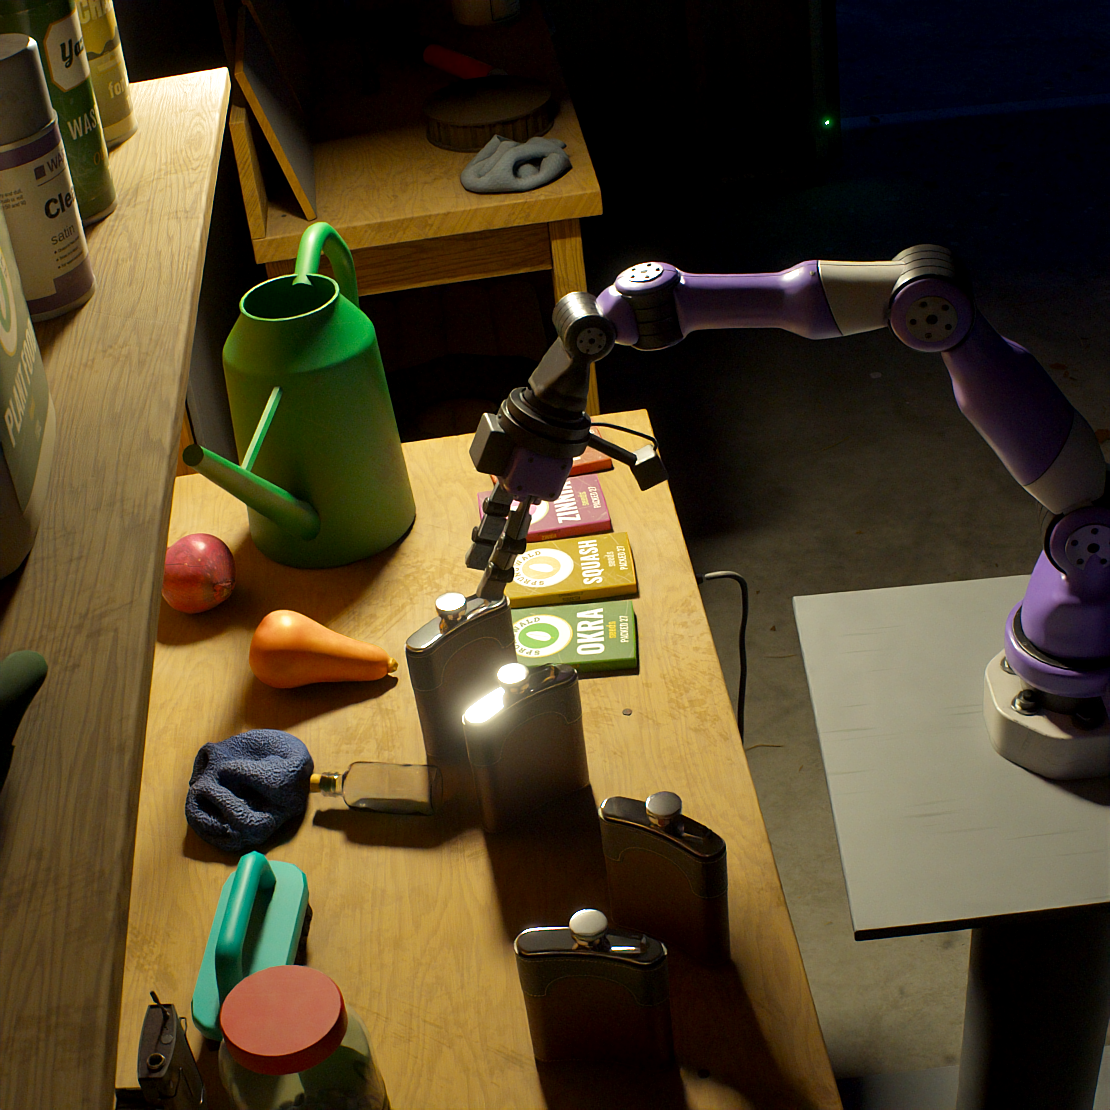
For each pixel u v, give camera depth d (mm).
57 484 922
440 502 1790
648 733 1483
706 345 3745
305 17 3020
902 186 4286
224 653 1628
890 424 3433
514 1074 1211
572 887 1351
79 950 653
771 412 3509
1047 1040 1659
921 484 3261
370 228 2300
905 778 1492
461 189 2347
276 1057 1021
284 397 1619
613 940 1152
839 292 1294
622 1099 1184
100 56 1268
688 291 1317
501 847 1393
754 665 2899
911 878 1399
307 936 1335
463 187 2351
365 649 1558
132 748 747
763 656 2915
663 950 1142
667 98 4555
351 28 2926
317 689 1573
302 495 1672
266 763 1443
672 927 1277
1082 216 4081
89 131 1165
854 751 1526
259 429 1570
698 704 1506
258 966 1259
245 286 3172
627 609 1600
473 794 1445
